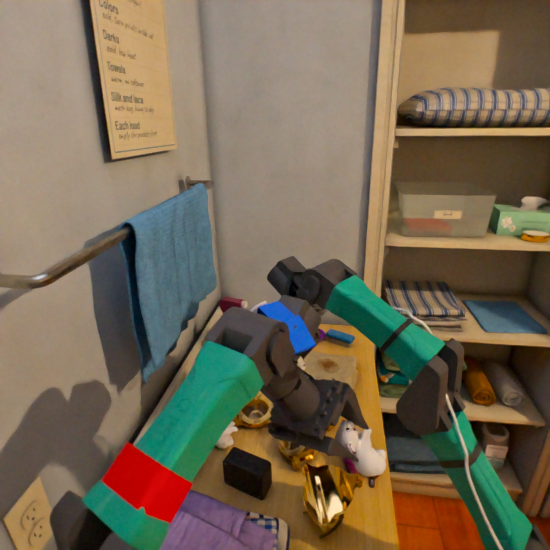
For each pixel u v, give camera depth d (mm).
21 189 516
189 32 1065
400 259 1709
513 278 1652
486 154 1495
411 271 1721
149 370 760
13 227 506
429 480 1650
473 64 1393
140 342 724
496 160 1496
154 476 309
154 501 303
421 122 1216
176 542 588
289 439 510
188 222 832
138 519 292
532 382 1569
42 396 568
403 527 1576
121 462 325
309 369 1092
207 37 1152
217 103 1218
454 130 1139
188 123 1089
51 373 586
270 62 1148
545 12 1297
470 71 1402
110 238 563
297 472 828
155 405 950
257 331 402
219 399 361
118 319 771
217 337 410
